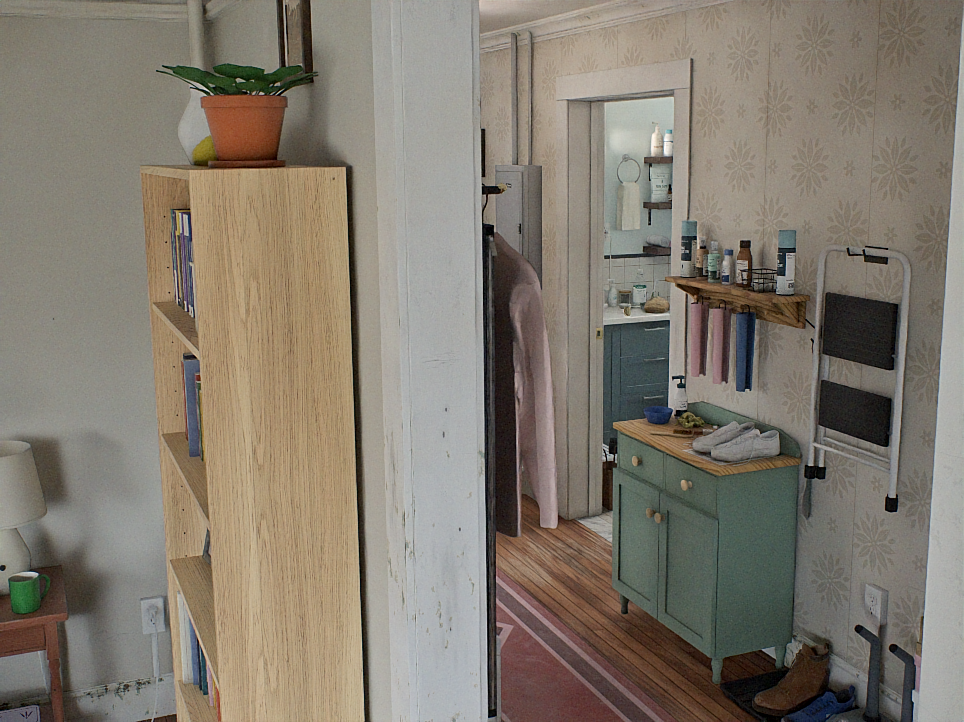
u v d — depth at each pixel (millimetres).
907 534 3421
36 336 3381
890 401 3364
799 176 3752
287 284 2128
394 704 2133
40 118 3286
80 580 3551
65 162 3332
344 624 2290
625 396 6711
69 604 3550
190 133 2604
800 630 3948
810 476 3715
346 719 2327
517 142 5757
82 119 3330
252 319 2114
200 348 2085
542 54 5455
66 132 3319
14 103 3253
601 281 5458
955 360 774
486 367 2297
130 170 3406
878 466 3419
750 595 3863
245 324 2110
